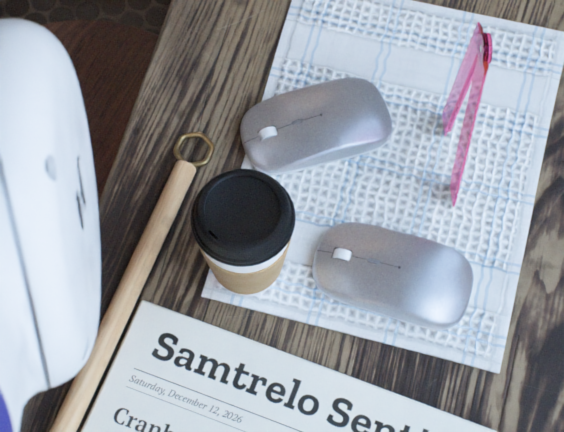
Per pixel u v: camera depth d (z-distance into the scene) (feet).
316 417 2.536
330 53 2.920
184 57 2.923
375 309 2.610
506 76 2.896
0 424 0.781
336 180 2.779
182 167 2.742
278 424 2.530
